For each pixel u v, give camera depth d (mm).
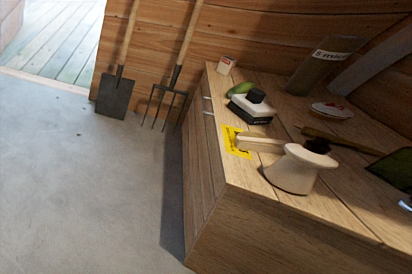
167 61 1641
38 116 1794
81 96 1994
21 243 1138
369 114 1214
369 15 1281
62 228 1196
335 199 855
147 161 1521
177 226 1221
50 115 1806
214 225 953
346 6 1282
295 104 1212
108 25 1685
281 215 846
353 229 796
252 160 936
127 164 1498
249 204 868
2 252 1107
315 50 1198
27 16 3301
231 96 1205
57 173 1432
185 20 1509
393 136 1096
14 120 1753
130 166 1488
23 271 1053
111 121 1782
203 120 1303
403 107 1153
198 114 1417
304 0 1301
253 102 1083
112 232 1189
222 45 1490
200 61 1569
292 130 1073
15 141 1605
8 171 1431
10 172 1426
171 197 1340
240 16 1402
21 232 1176
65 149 1569
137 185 1390
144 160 1526
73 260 1091
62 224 1211
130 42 1678
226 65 1376
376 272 833
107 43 1737
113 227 1207
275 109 1175
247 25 1408
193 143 1369
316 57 1192
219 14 1433
